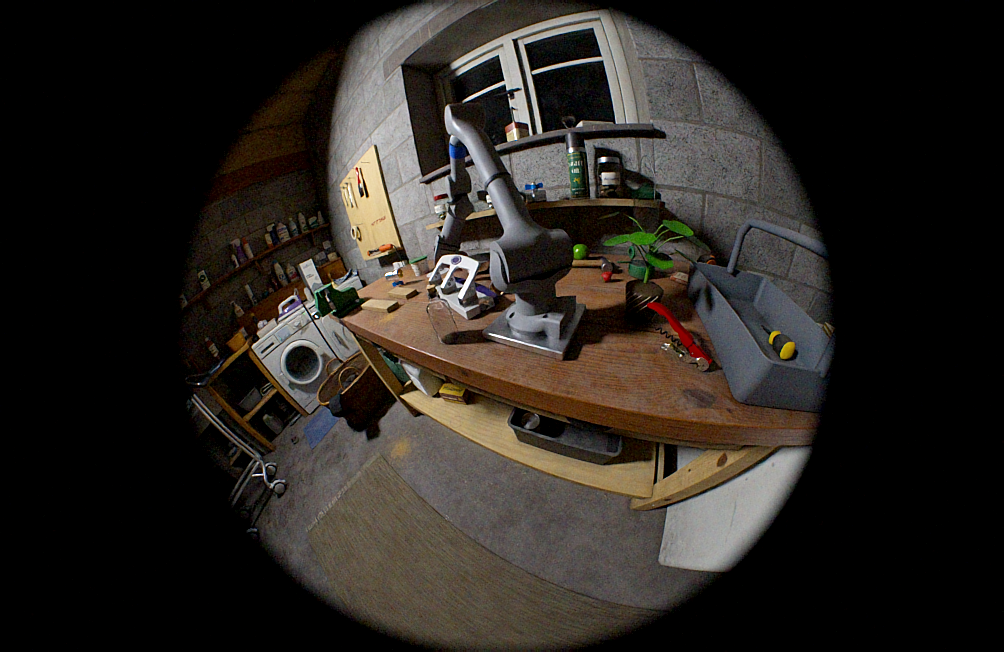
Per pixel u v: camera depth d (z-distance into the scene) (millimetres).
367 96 523
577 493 670
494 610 267
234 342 620
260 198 765
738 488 180
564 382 220
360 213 1104
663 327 259
